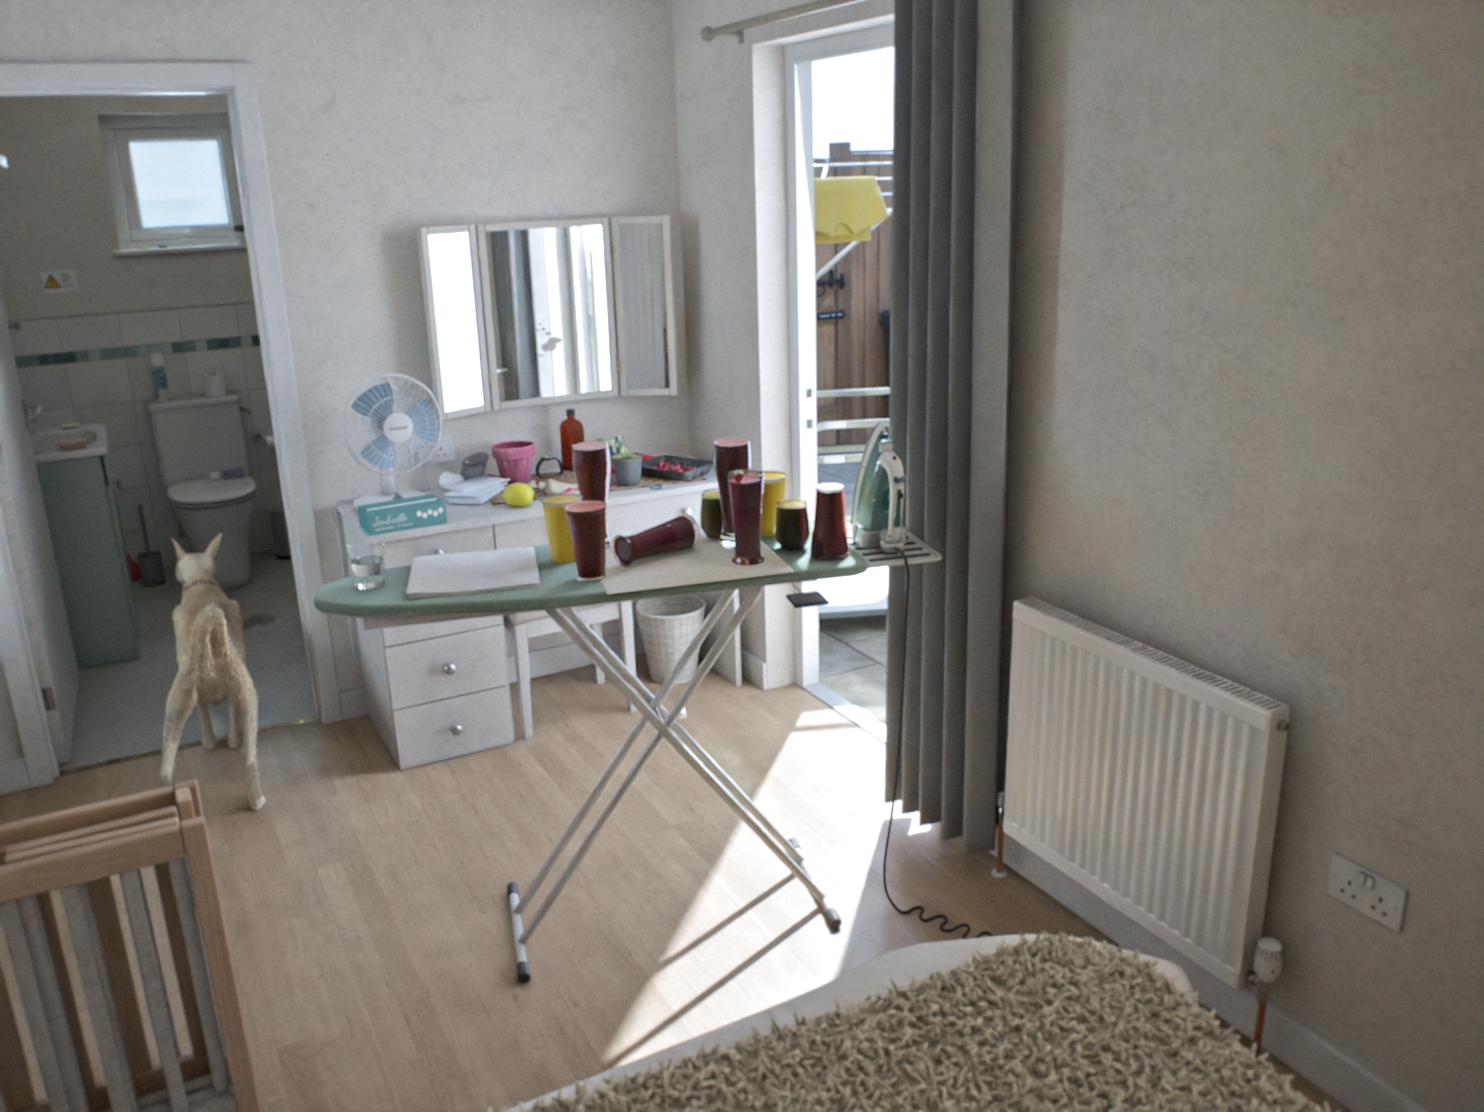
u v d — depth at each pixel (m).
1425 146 1.809
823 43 3.379
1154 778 2.433
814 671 4.147
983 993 1.525
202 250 5.399
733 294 3.872
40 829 1.729
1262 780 2.189
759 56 3.532
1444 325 1.831
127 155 5.265
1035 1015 1.484
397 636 3.519
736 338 3.904
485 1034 2.493
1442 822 1.969
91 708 4.135
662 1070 1.406
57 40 3.156
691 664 4.196
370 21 3.506
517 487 3.626
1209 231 2.192
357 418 3.515
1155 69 2.238
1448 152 1.780
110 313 5.297
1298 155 2.004
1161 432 2.375
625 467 3.804
